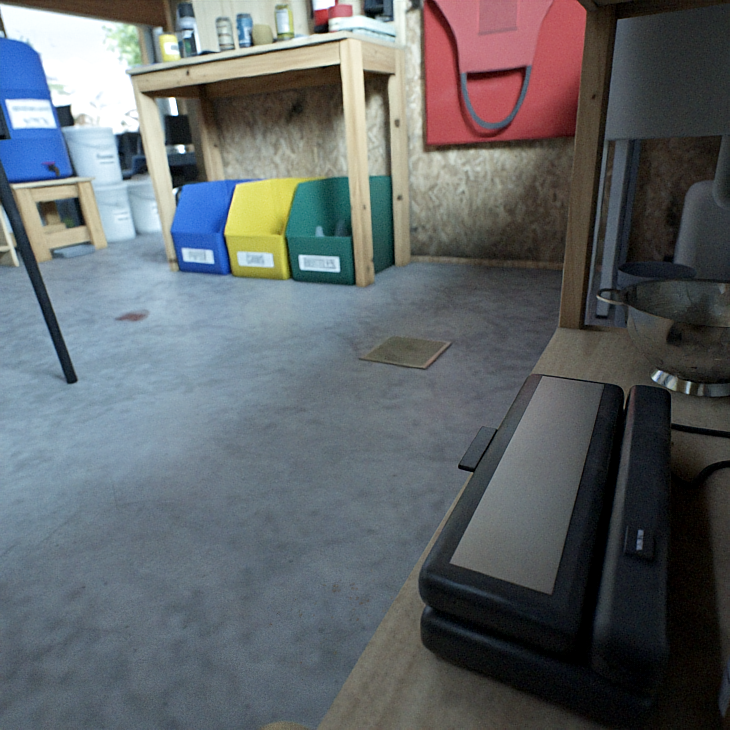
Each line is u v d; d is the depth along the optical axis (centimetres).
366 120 239.5
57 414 127.4
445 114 216.4
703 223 158.9
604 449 50.1
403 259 245.6
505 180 220.4
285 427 114.7
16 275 283.7
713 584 45.0
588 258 100.2
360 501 89.8
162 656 64.7
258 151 273.3
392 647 41.3
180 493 95.1
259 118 265.7
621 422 61.9
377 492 91.8
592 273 113.9
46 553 82.8
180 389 136.2
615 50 96.4
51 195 318.0
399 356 146.4
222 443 110.2
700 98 93.6
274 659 63.4
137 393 135.6
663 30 92.0
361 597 71.1
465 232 236.9
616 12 85.6
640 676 31.4
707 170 186.7
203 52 210.4
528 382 64.1
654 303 86.2
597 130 88.8
